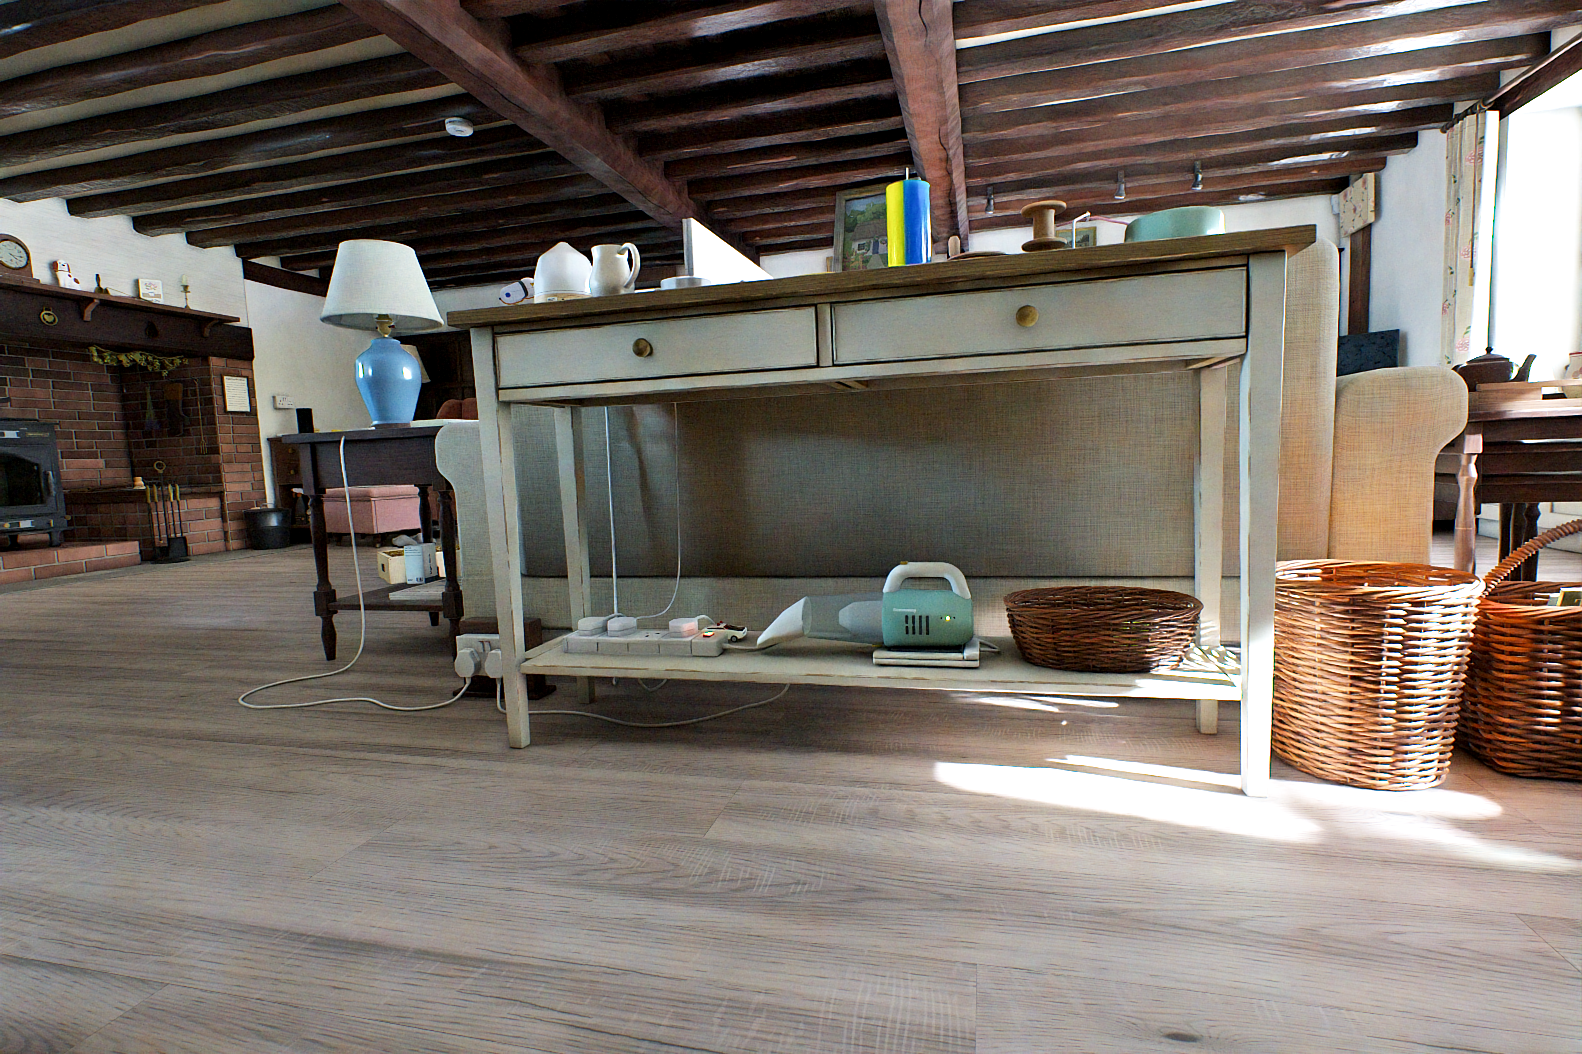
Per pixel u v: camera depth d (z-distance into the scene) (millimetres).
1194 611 1158
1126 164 4268
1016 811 1085
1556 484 1487
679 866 976
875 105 3555
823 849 1003
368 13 2354
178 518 4971
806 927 840
